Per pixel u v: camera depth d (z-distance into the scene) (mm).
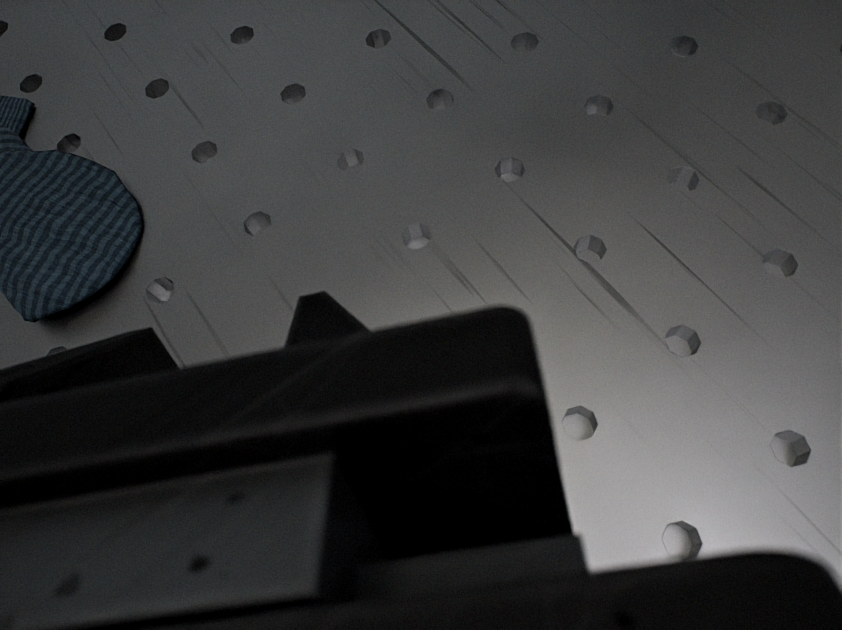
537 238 260
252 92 308
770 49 282
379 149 286
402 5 317
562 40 297
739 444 221
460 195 272
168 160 298
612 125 276
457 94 293
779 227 250
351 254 268
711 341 236
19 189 274
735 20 290
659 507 217
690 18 293
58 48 335
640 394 232
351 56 309
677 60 285
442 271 260
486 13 309
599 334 242
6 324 275
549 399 235
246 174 290
